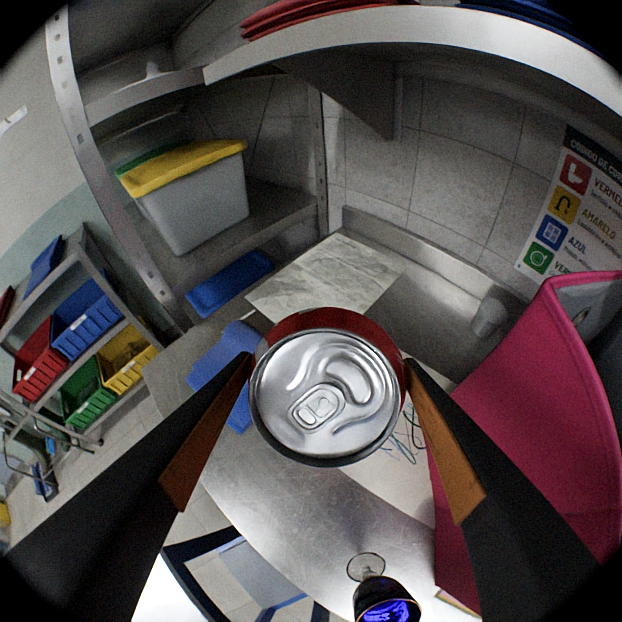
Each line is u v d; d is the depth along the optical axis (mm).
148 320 1351
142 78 561
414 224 480
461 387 193
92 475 901
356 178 514
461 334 387
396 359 79
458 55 125
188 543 259
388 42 81
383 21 67
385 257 531
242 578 470
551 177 200
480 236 374
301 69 188
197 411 57
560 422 72
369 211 553
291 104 474
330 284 490
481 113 226
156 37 391
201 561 675
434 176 373
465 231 395
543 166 202
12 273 538
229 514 241
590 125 86
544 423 85
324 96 403
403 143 371
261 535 223
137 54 446
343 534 219
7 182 333
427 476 253
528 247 301
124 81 511
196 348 419
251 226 556
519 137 205
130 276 1129
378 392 73
